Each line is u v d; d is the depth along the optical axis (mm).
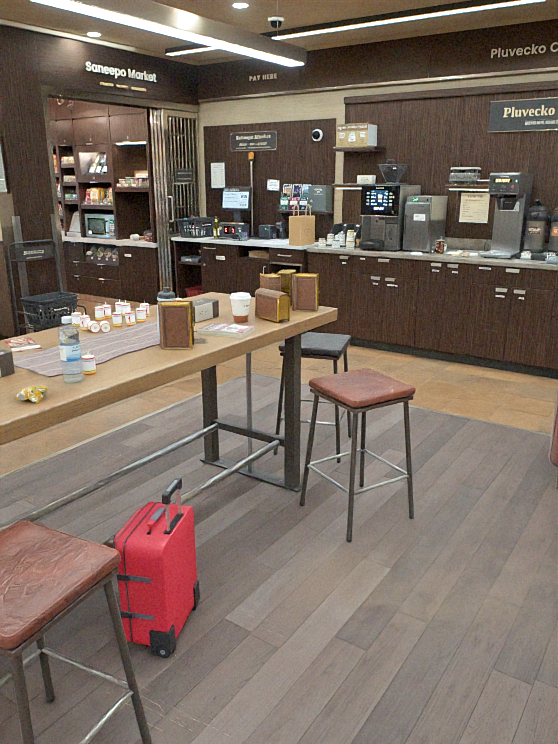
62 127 7381
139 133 6711
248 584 2415
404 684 1933
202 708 1848
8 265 5489
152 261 7091
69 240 7804
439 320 5215
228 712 1833
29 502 3029
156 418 4088
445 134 5413
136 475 3305
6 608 1291
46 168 5423
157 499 3057
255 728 1779
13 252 5397
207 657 2046
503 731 1765
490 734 1756
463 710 1836
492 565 2527
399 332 5454
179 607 2081
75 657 2045
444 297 5139
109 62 5771
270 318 2699
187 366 2148
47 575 1406
